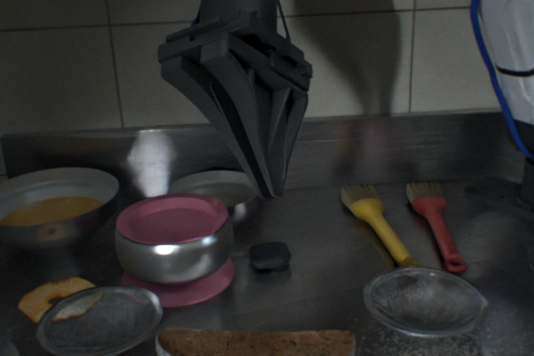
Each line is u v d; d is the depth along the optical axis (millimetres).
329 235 775
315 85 882
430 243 747
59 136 862
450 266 674
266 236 780
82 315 606
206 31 420
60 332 617
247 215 784
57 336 565
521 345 570
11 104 873
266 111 458
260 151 445
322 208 845
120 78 866
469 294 647
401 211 827
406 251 696
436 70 881
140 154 877
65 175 853
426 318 612
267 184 457
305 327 608
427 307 630
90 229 728
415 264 680
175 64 421
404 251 695
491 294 646
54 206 821
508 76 698
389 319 562
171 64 424
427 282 624
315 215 827
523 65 671
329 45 862
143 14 835
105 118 886
